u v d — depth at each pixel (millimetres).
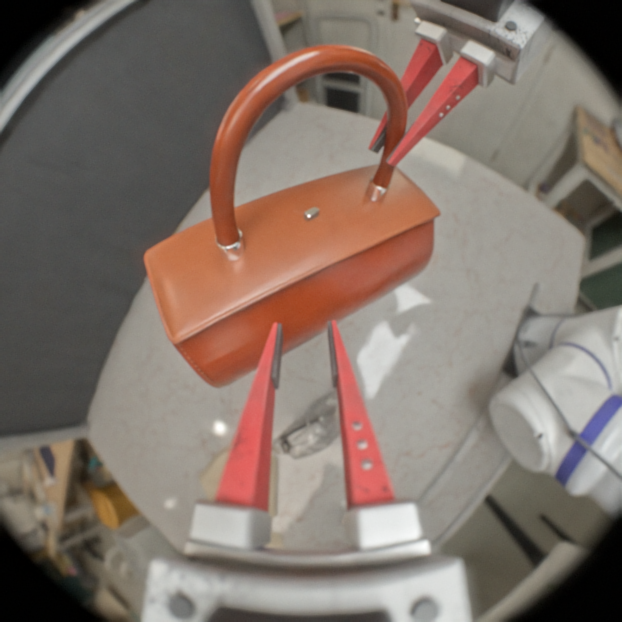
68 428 611
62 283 459
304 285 160
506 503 843
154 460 606
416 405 505
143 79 343
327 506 489
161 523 553
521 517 778
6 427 339
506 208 543
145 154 495
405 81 91
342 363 90
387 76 70
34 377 439
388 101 89
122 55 256
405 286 567
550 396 207
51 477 681
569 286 455
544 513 728
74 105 252
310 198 164
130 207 553
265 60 564
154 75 355
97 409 698
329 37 881
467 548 819
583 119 384
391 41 751
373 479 52
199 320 126
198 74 445
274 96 63
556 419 190
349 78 1073
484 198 563
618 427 105
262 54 537
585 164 407
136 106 381
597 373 184
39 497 688
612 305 664
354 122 711
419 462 471
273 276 139
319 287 167
